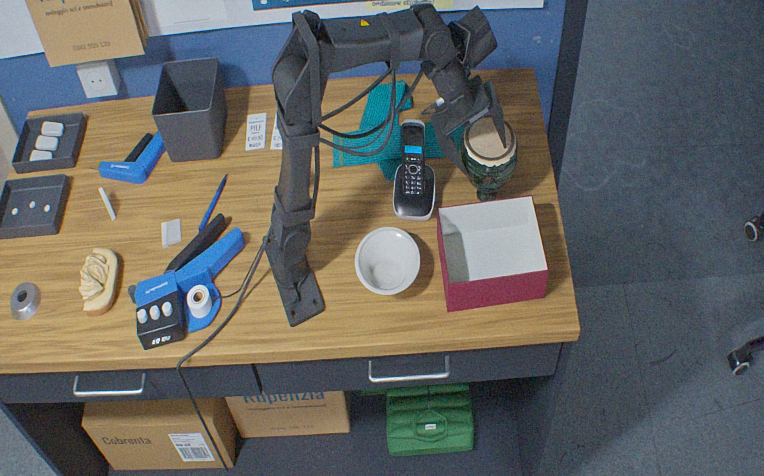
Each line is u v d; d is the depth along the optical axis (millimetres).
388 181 1514
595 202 2654
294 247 1292
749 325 2385
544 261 1330
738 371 2253
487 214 1414
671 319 2402
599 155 2770
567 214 2627
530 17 1590
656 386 2278
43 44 1405
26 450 2160
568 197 2666
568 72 1696
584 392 2272
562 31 1614
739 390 2263
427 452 2023
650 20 3184
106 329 1337
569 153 2774
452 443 2010
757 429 2192
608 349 2348
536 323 1342
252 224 1461
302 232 1279
